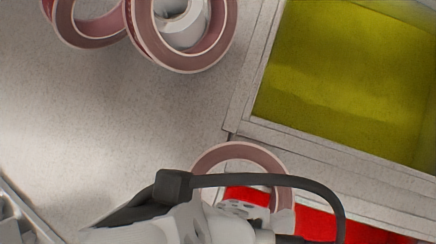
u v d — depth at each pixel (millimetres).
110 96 259
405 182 237
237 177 76
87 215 255
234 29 256
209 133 252
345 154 241
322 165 246
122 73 259
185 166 252
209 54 228
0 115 264
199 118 254
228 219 102
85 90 260
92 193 255
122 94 258
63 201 257
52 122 261
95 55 262
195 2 207
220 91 254
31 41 266
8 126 263
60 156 259
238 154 222
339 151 243
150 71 258
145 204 83
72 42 211
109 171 256
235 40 255
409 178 237
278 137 245
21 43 267
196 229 89
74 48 263
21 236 226
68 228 255
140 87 258
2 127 264
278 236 120
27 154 261
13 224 208
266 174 79
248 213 111
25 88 264
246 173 78
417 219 235
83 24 228
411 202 240
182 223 68
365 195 243
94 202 255
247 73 249
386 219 236
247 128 247
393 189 241
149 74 258
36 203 258
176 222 63
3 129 263
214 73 255
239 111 248
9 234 200
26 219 244
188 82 256
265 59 249
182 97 255
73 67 262
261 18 251
